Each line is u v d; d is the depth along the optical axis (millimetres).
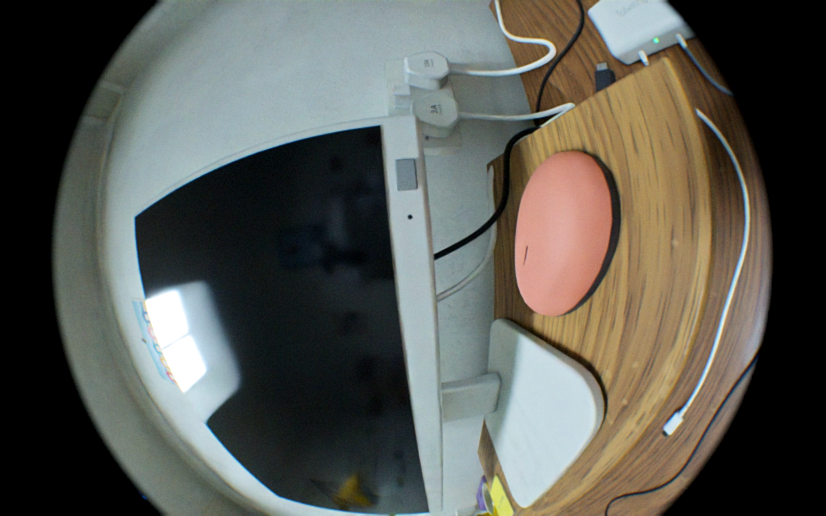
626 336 60
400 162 94
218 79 203
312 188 94
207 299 98
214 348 103
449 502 415
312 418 114
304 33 207
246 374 107
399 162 94
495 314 228
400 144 94
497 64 239
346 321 104
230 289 98
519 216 104
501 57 236
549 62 149
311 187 94
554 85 161
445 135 214
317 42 215
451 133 222
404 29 221
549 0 81
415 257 102
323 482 132
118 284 230
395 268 102
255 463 127
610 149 61
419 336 108
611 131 57
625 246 64
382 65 233
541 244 85
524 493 91
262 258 97
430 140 222
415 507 151
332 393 111
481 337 300
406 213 99
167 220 87
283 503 421
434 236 274
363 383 111
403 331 107
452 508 434
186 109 202
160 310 95
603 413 60
